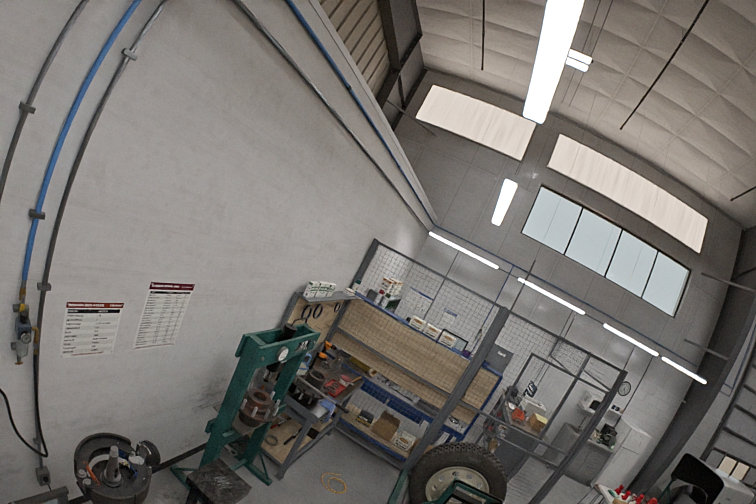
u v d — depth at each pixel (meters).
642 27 2.949
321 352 3.534
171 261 1.352
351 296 3.558
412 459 3.262
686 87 3.199
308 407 2.464
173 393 1.692
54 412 0.876
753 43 1.680
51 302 0.811
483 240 6.281
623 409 4.814
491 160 6.429
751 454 3.201
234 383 1.723
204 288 1.641
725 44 2.077
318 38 1.502
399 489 2.785
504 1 4.138
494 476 2.479
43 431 0.813
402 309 6.577
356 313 3.792
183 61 0.953
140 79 0.839
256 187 1.684
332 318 3.613
